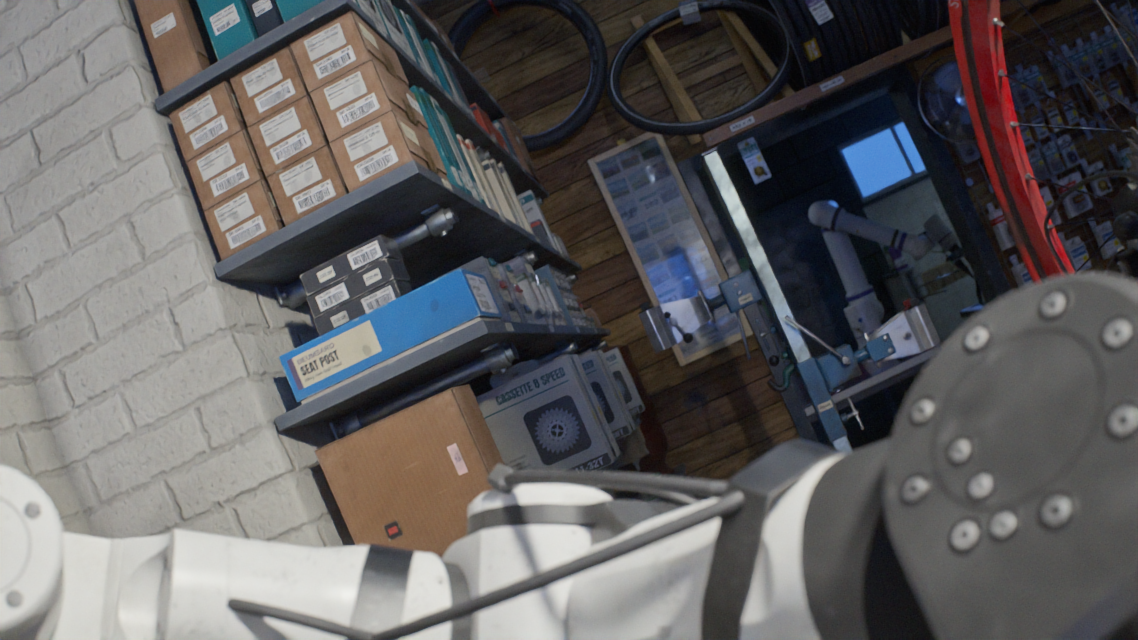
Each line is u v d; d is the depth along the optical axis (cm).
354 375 124.6
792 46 288.5
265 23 128.0
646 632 34.8
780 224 687.1
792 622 28.7
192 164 127.5
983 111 84.4
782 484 30.6
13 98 129.2
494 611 40.5
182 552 36.4
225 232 126.7
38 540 30.5
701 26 353.8
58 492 123.4
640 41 344.9
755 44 324.9
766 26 346.9
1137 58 327.7
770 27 347.0
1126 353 19.8
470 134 208.8
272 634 36.8
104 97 127.0
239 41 126.7
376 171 124.0
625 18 357.7
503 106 363.5
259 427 123.5
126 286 126.3
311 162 125.4
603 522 41.2
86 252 127.2
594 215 359.0
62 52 128.1
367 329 124.0
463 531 122.7
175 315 125.2
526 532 41.4
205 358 124.6
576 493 42.5
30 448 121.4
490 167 201.7
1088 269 334.7
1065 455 19.9
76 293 127.4
